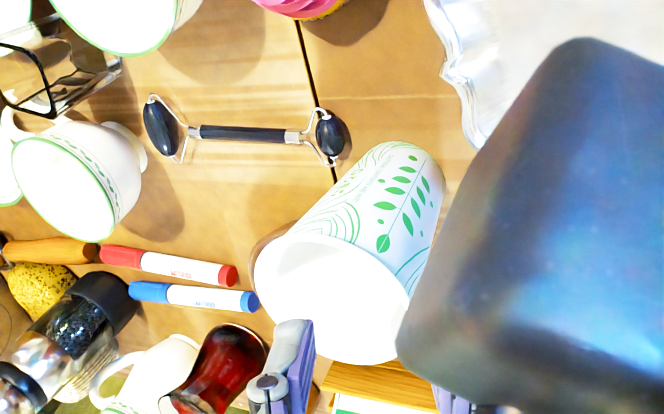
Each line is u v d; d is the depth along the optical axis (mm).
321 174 360
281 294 288
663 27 223
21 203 531
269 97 341
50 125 444
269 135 342
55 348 473
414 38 283
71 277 562
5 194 500
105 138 376
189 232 452
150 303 543
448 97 294
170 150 383
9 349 470
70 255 502
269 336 494
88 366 580
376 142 329
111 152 373
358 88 313
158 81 370
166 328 559
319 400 513
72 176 426
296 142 335
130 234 488
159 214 454
